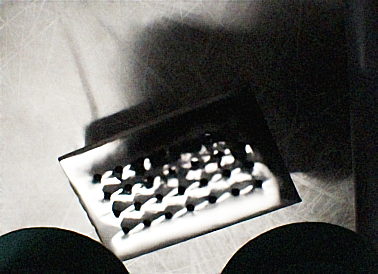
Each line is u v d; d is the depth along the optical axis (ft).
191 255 0.668
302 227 0.455
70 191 0.667
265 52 0.592
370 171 0.536
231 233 0.654
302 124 0.608
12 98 0.644
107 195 0.653
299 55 0.588
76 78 0.628
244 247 0.461
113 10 0.601
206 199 0.604
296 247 0.453
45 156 0.659
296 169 0.622
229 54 0.598
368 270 0.463
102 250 0.460
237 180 0.594
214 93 0.612
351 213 0.628
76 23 0.611
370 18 0.498
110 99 0.629
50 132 0.649
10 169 0.669
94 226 0.633
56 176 0.664
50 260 0.451
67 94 0.634
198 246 0.664
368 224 0.551
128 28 0.605
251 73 0.600
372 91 0.515
